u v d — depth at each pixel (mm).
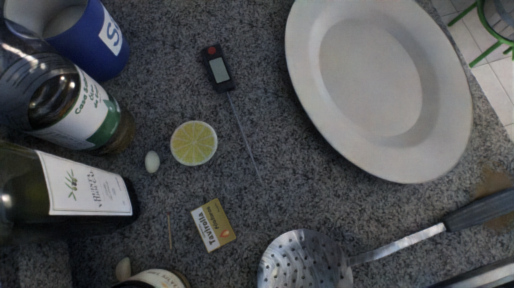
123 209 288
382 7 385
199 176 345
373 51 380
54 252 302
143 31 401
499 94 1335
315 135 357
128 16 408
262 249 322
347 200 335
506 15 1057
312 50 374
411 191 337
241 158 351
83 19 290
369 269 315
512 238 322
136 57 390
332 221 329
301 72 358
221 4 411
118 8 412
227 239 310
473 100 366
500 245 320
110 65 357
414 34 374
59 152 356
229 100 361
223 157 351
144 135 360
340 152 326
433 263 316
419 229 326
